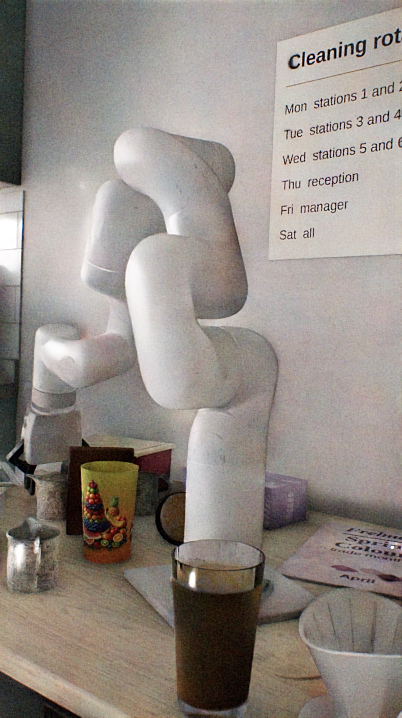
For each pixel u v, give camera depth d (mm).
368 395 1183
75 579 843
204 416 800
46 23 1733
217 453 761
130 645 672
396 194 1147
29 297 1781
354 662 474
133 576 833
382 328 1167
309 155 1251
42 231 1746
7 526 1056
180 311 707
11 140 1769
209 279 750
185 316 706
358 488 1196
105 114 1598
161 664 636
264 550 986
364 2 1185
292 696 588
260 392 776
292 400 1280
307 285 1259
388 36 1155
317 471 1247
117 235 961
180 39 1451
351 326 1203
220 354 722
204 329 737
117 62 1572
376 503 1175
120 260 980
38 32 1754
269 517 1088
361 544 1017
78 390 1661
